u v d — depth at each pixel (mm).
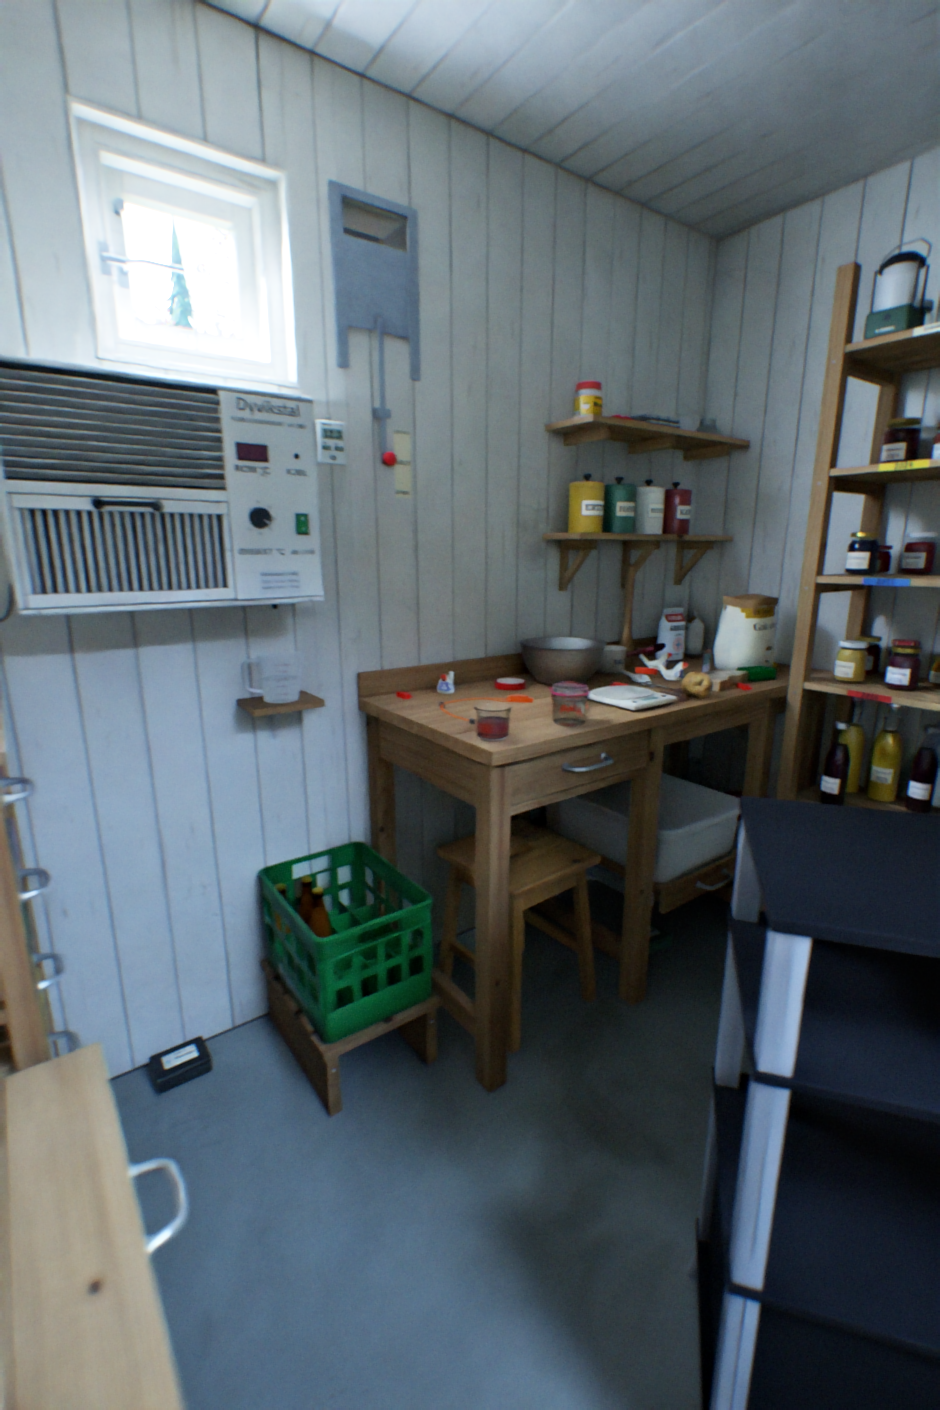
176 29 1254
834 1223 824
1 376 1051
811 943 909
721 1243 964
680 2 1272
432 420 1737
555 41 1370
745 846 938
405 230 1600
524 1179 1320
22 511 1117
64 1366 532
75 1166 705
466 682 1946
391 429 1673
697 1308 1095
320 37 1363
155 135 1275
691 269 2203
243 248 1471
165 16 1240
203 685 1518
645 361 2159
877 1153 919
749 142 1711
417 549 1787
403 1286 1128
